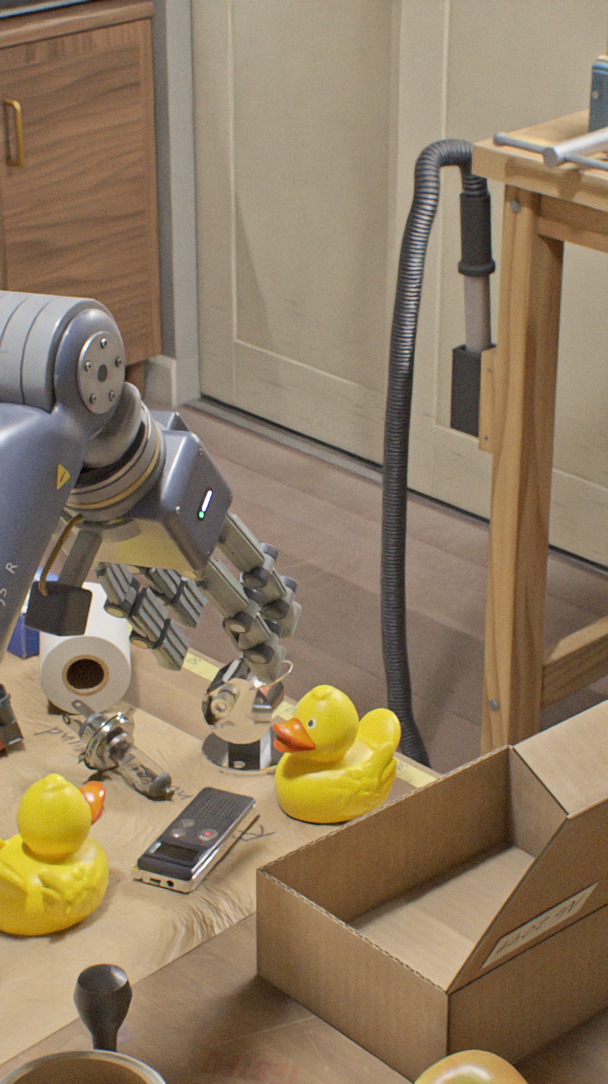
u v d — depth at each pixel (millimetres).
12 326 1064
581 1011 1246
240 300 4169
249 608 1219
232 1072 1212
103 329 1076
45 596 1128
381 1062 1220
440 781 1341
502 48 3504
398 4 3667
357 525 3830
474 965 1147
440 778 1343
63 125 3911
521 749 1070
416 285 2748
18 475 1039
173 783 1466
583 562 3701
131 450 1124
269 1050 1228
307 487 3968
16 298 1080
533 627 2991
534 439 2863
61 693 1534
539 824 1374
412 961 1293
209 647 3446
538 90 3478
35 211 3925
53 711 1547
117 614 1253
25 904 1308
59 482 1056
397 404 2811
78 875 1318
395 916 1332
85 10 3907
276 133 3968
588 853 1123
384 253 3869
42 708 1551
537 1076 1211
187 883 1352
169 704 1557
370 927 1322
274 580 1243
